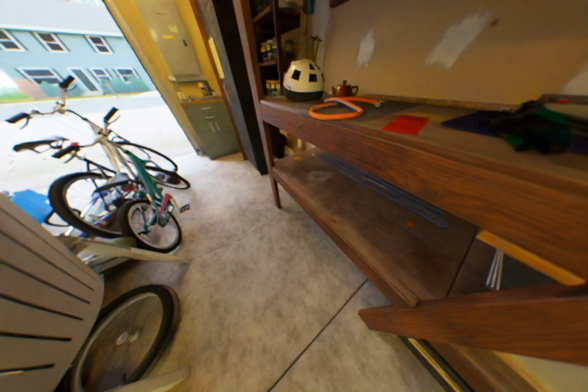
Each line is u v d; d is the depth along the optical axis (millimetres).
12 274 326
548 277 428
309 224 1286
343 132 357
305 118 463
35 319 355
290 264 1016
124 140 1497
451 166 214
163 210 1101
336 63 852
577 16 326
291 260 1038
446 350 370
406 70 606
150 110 6497
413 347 647
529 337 219
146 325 782
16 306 326
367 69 727
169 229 1282
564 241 161
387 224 624
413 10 522
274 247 1121
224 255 1081
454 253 517
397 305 465
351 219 650
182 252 1108
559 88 372
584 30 326
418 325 418
